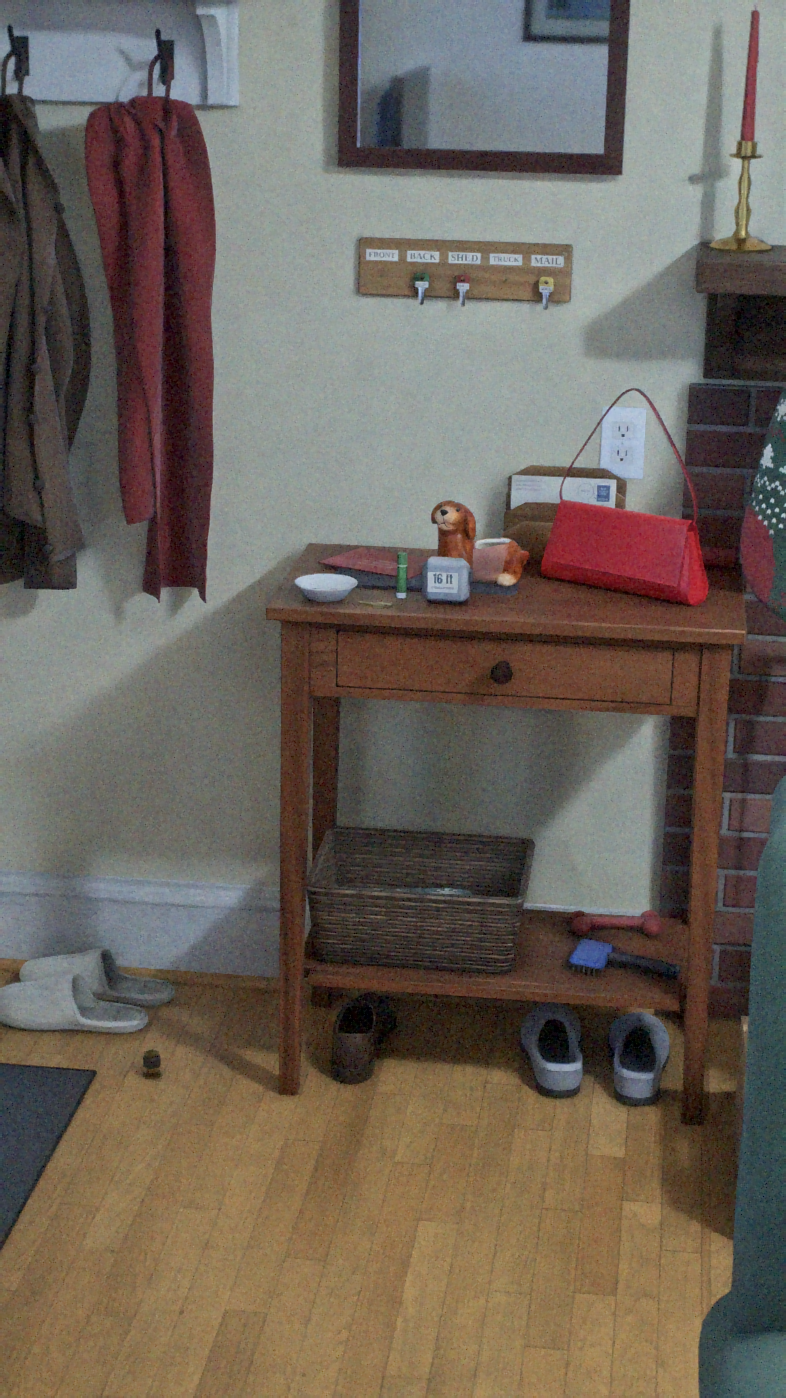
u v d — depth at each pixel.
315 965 3.748
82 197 3.800
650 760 3.961
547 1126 3.677
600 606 3.543
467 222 3.739
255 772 4.052
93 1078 3.796
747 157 3.563
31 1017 3.954
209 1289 3.214
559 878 4.042
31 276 3.722
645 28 3.621
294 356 3.834
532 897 4.058
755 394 3.740
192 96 3.715
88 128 3.651
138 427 3.770
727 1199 3.474
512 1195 3.472
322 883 3.835
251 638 3.983
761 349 3.723
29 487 3.769
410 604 3.532
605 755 3.968
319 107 3.714
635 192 3.694
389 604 3.521
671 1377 3.038
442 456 3.853
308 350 3.829
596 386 3.790
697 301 3.732
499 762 3.994
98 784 4.093
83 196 3.800
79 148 3.778
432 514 3.640
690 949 3.606
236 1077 3.814
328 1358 3.063
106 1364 3.040
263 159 3.748
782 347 3.718
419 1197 3.461
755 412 3.746
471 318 3.782
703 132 3.656
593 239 3.723
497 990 3.682
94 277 3.836
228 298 3.820
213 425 3.884
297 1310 3.169
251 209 3.774
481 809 4.022
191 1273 3.251
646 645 3.481
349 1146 3.603
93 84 3.728
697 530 3.548
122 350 3.767
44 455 3.762
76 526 3.851
